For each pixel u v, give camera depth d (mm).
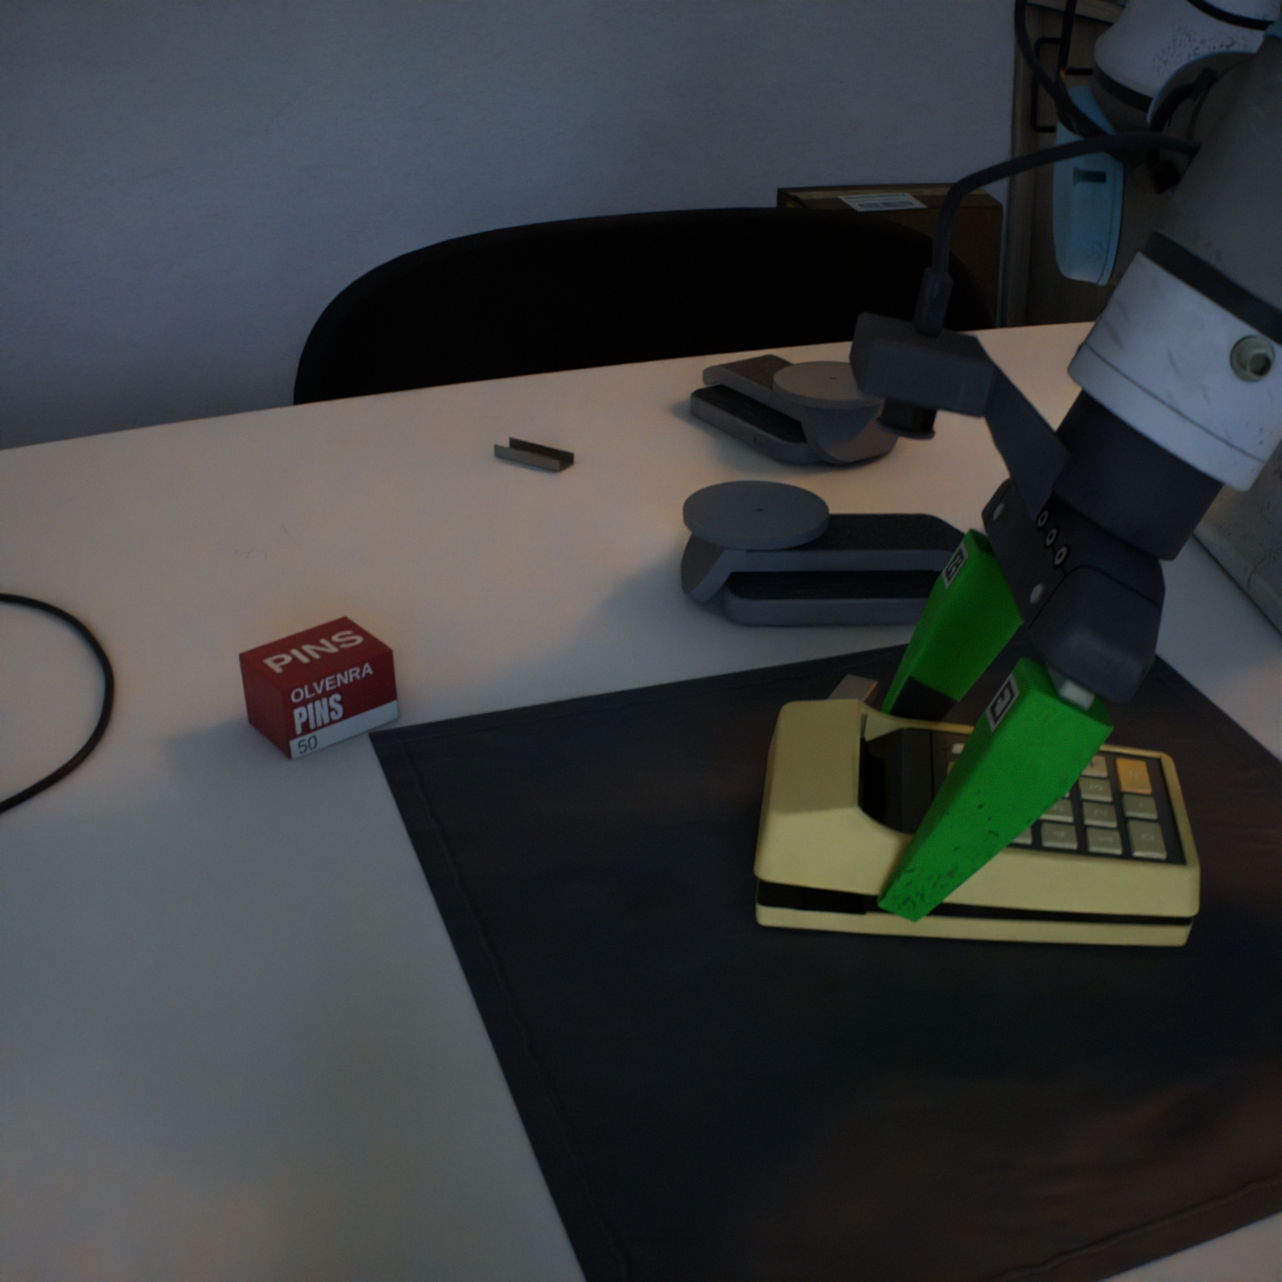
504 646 637
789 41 1976
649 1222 377
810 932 477
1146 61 589
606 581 686
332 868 508
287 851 516
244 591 683
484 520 743
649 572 693
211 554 716
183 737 578
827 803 462
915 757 499
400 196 1941
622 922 482
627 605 667
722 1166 393
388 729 581
